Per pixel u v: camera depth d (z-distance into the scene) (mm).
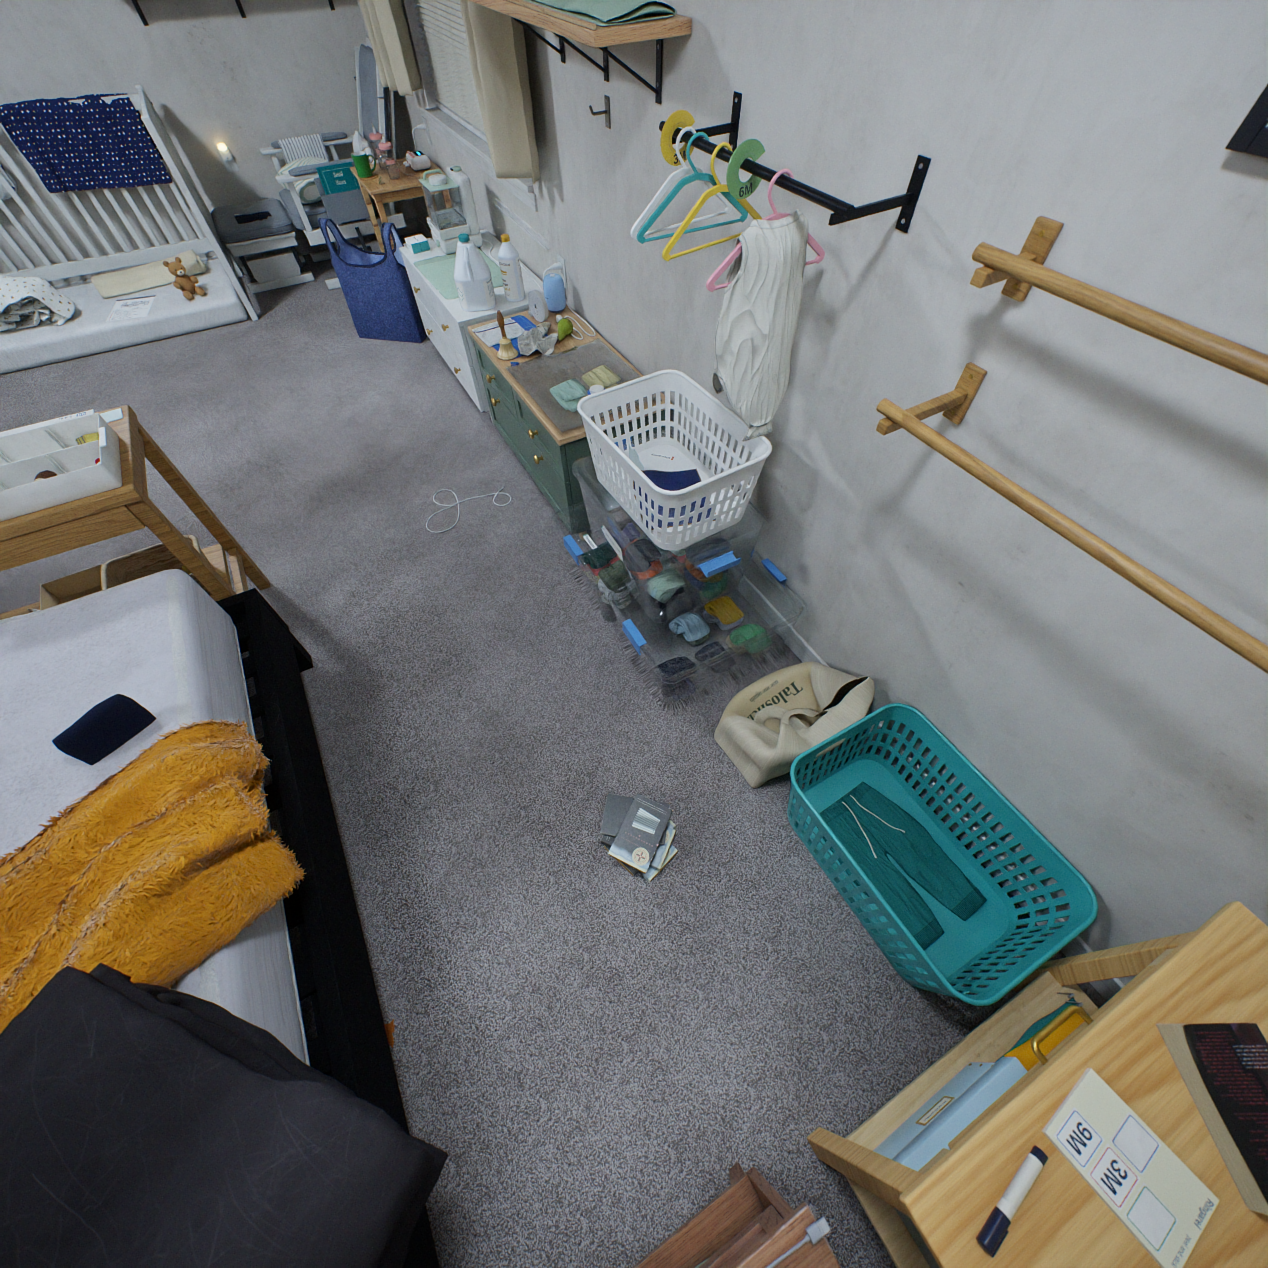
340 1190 559
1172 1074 769
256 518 2438
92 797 1071
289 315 3538
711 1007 1369
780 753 1485
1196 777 986
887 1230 1019
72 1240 536
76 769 1142
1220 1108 720
